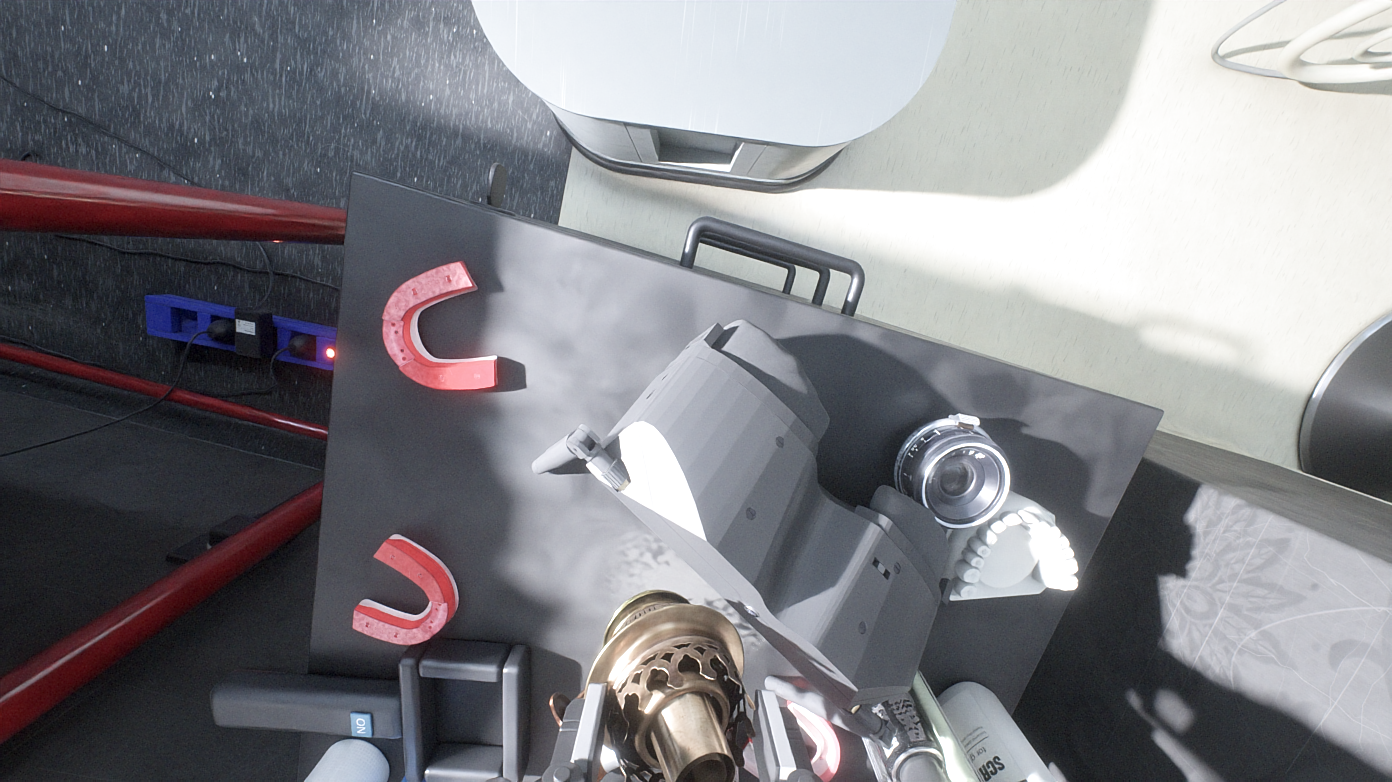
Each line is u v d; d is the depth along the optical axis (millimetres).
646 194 785
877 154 774
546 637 313
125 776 368
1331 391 856
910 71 480
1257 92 758
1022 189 788
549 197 785
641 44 473
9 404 726
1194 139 773
